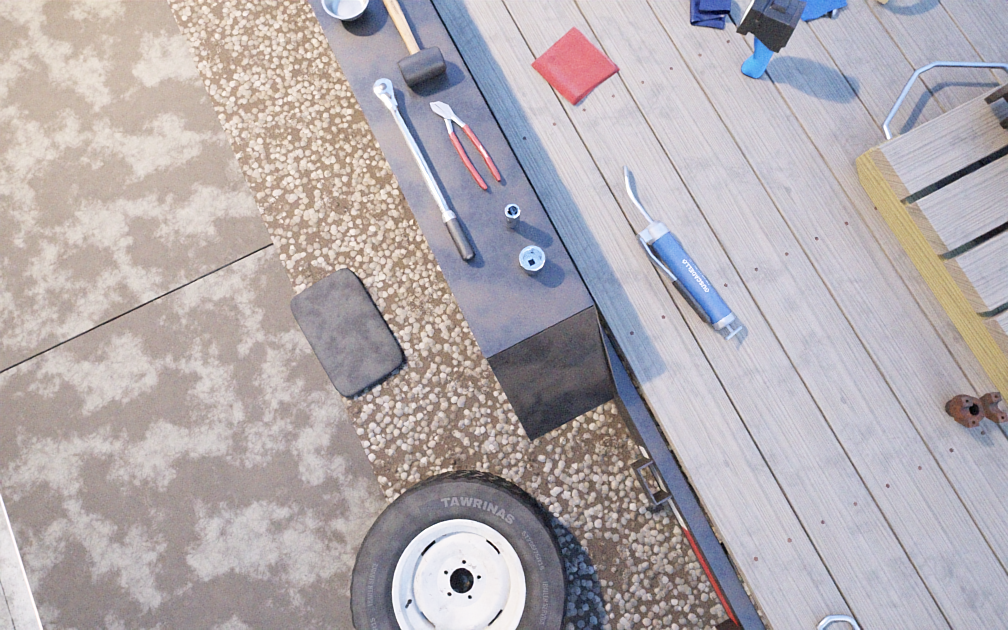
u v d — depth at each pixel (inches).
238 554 66.65
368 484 67.98
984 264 44.68
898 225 49.39
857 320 49.01
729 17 55.14
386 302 72.21
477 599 61.78
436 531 61.52
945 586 44.88
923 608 44.58
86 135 77.16
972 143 46.63
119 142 76.90
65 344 71.68
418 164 41.79
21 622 65.53
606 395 50.75
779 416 47.53
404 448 68.73
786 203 51.12
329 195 75.07
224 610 65.51
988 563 45.16
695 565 65.81
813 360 48.39
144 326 72.00
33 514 67.80
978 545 45.42
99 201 75.31
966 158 46.39
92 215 74.94
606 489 67.54
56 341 71.77
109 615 65.55
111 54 79.48
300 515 67.40
